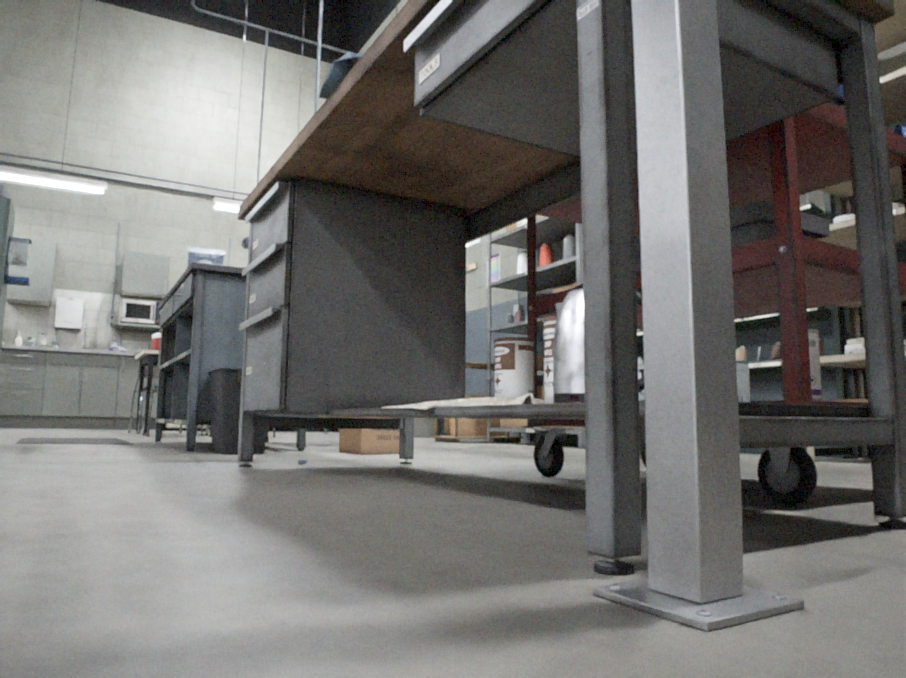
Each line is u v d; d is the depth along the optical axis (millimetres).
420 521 1057
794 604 554
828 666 423
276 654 443
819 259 1314
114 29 8491
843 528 999
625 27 780
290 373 1825
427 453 3333
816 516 1133
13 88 7838
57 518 1001
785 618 533
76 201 8072
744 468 2390
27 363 7141
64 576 639
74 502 1193
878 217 1038
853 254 1382
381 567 719
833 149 1522
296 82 9687
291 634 486
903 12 2804
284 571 690
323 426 2327
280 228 1940
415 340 2028
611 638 485
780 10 1038
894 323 1020
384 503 1283
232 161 9096
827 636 485
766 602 553
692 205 593
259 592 603
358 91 1400
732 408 591
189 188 8771
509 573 697
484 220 2115
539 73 1052
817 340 1428
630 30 928
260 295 2091
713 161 616
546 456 1931
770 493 1309
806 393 1239
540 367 4872
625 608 566
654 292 618
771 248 1311
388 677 406
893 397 1000
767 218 1493
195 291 3235
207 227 8837
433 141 1650
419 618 532
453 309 2107
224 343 3278
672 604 549
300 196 1894
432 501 1326
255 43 9434
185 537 873
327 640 474
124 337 8181
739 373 1178
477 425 5403
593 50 769
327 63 9968
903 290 1526
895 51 3087
